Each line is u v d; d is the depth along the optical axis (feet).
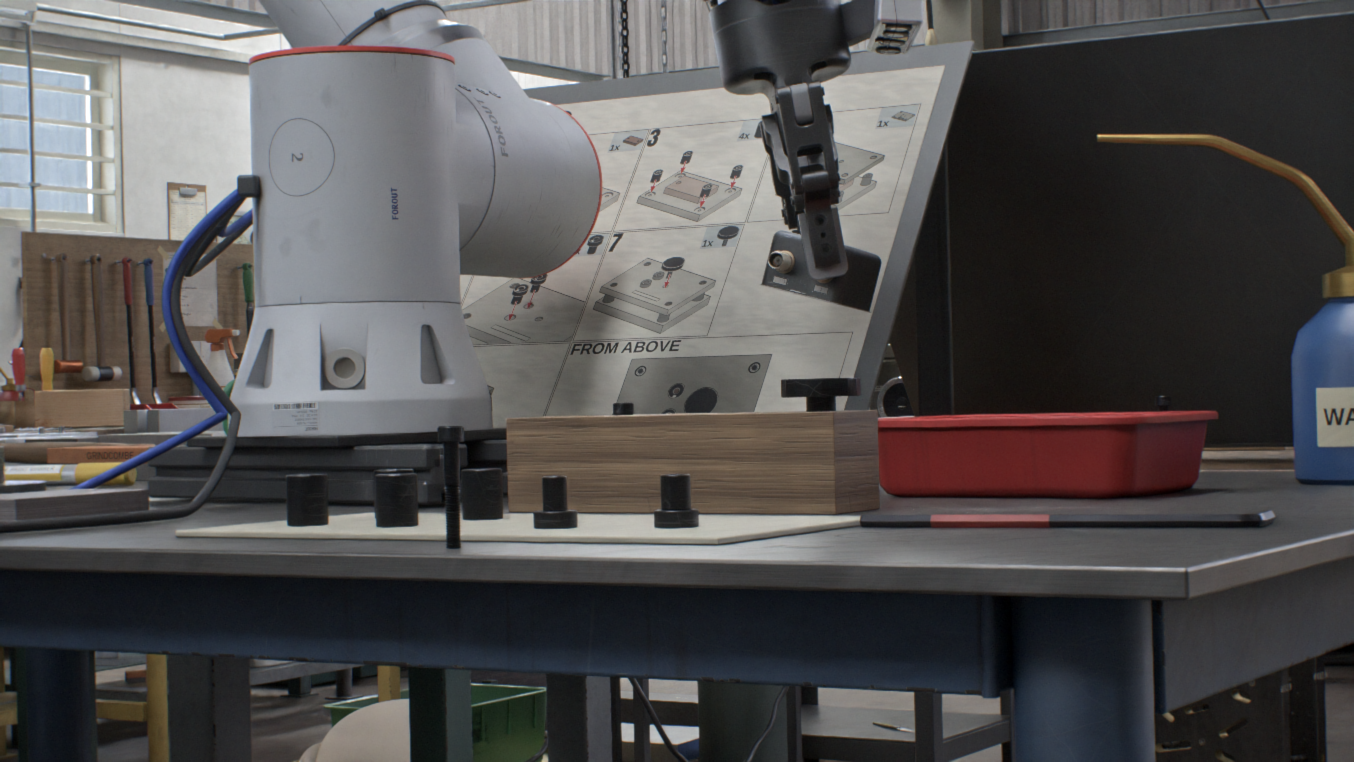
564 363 4.907
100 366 20.130
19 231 29.157
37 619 3.438
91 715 6.823
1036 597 2.615
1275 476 4.381
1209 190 5.021
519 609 2.990
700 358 4.736
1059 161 5.138
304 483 3.332
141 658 21.668
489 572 2.791
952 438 3.854
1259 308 5.146
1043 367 5.496
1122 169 5.082
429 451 3.988
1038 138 5.125
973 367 5.585
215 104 32.207
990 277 5.405
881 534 2.986
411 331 4.254
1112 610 2.592
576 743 7.958
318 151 4.236
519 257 4.781
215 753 6.408
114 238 20.535
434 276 4.310
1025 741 2.635
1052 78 5.020
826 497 3.476
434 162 4.318
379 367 4.206
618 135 5.254
